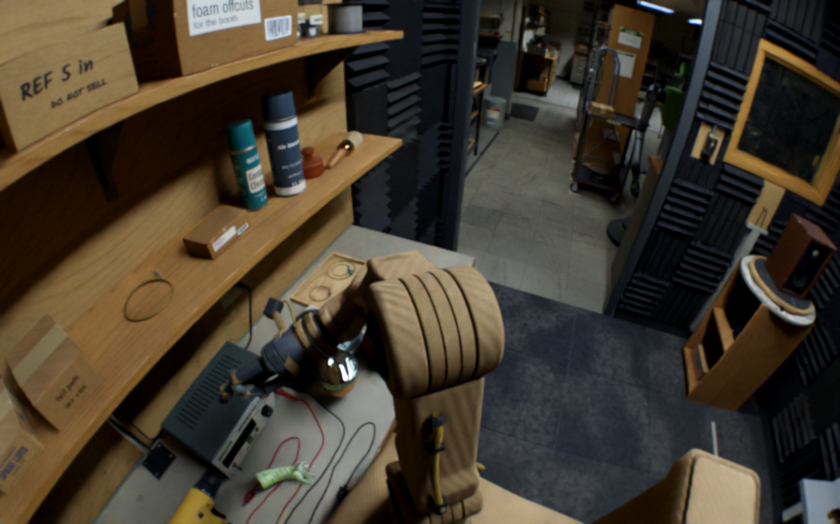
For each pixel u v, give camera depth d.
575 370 1.823
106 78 0.255
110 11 0.315
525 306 2.186
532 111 5.818
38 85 0.185
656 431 1.513
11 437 0.209
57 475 0.245
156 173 0.519
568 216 3.061
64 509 0.372
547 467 1.415
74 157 0.359
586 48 8.531
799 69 0.891
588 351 1.922
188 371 0.703
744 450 1.350
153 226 0.544
